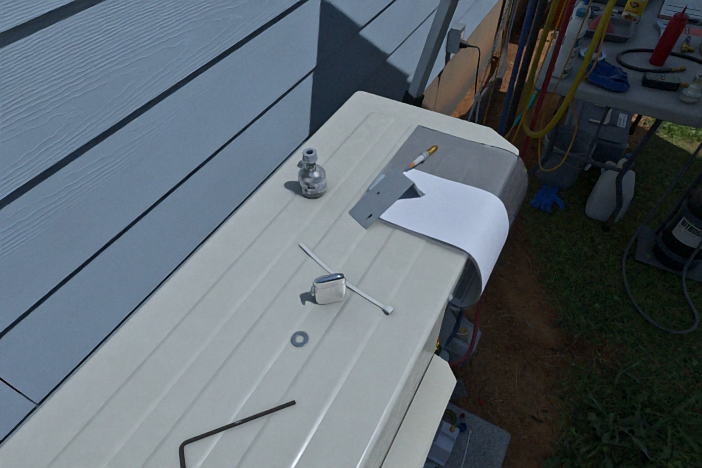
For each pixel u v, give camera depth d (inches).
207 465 17.38
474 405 64.43
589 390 65.86
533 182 94.71
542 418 63.26
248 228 25.34
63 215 28.15
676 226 75.10
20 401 30.15
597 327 72.51
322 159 29.20
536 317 73.77
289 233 24.98
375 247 24.34
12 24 21.96
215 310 21.80
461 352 62.60
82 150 27.90
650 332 71.85
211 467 17.33
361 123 31.64
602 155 94.22
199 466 17.35
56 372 31.84
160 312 21.84
